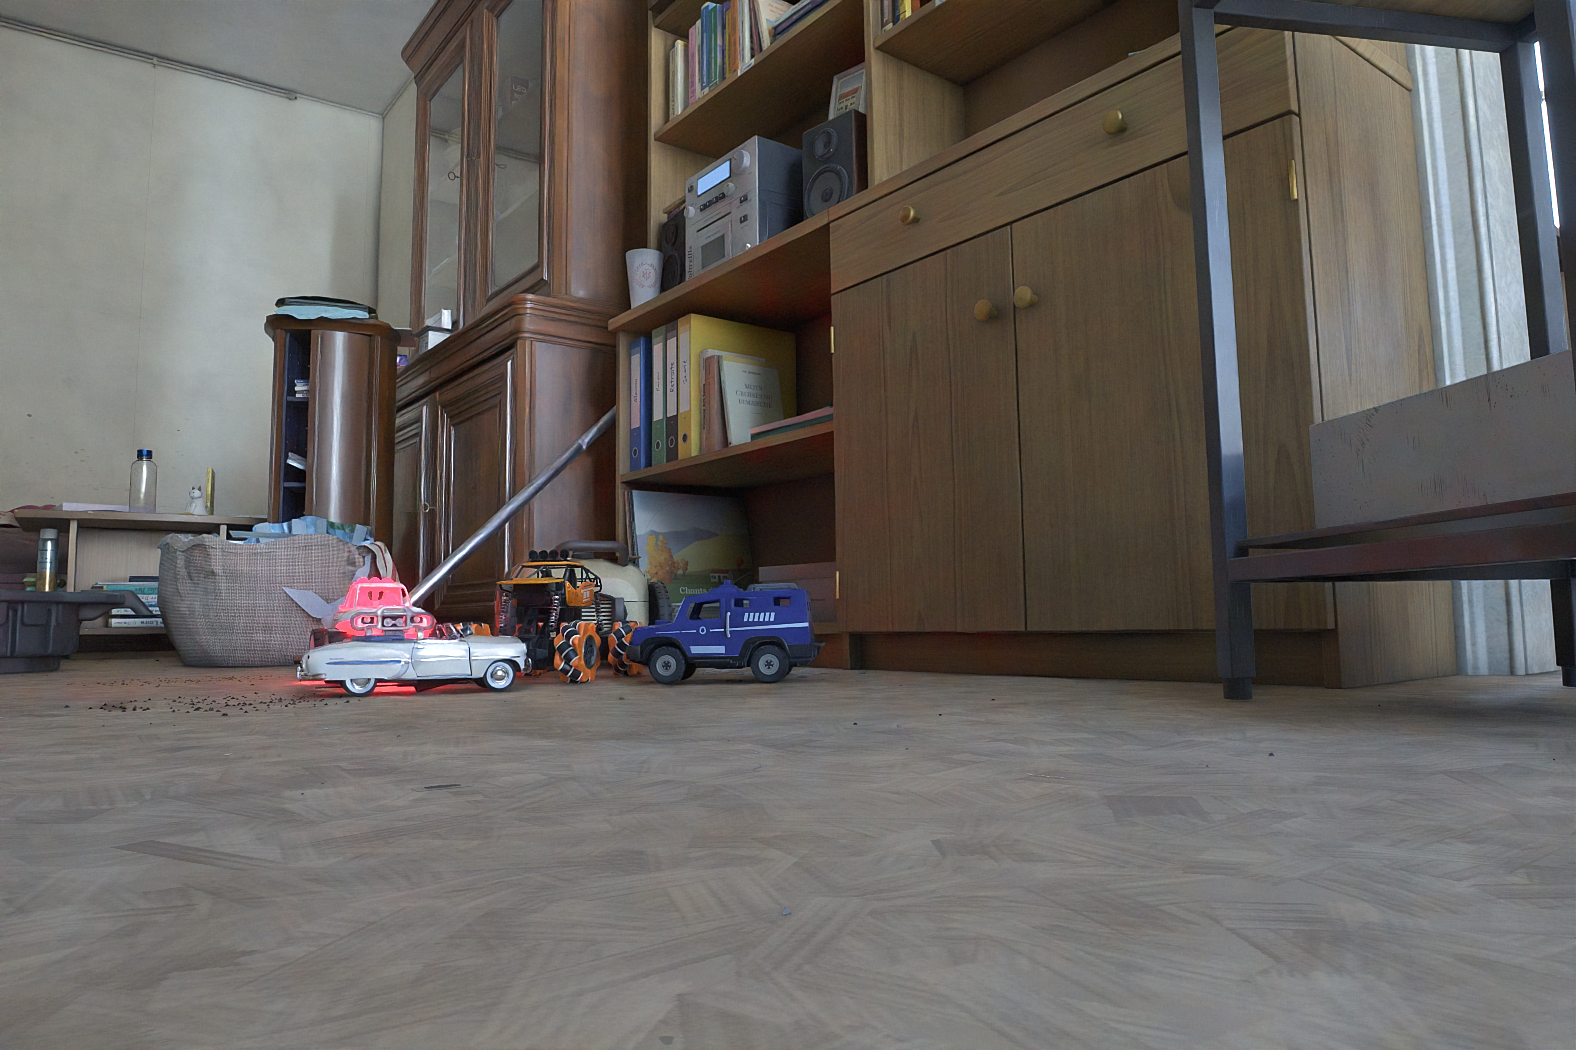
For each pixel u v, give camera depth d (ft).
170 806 1.537
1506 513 2.197
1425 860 1.087
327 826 1.377
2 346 14.518
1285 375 3.764
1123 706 3.088
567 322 8.723
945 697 3.580
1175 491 4.102
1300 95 3.828
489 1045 0.648
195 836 1.312
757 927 0.900
